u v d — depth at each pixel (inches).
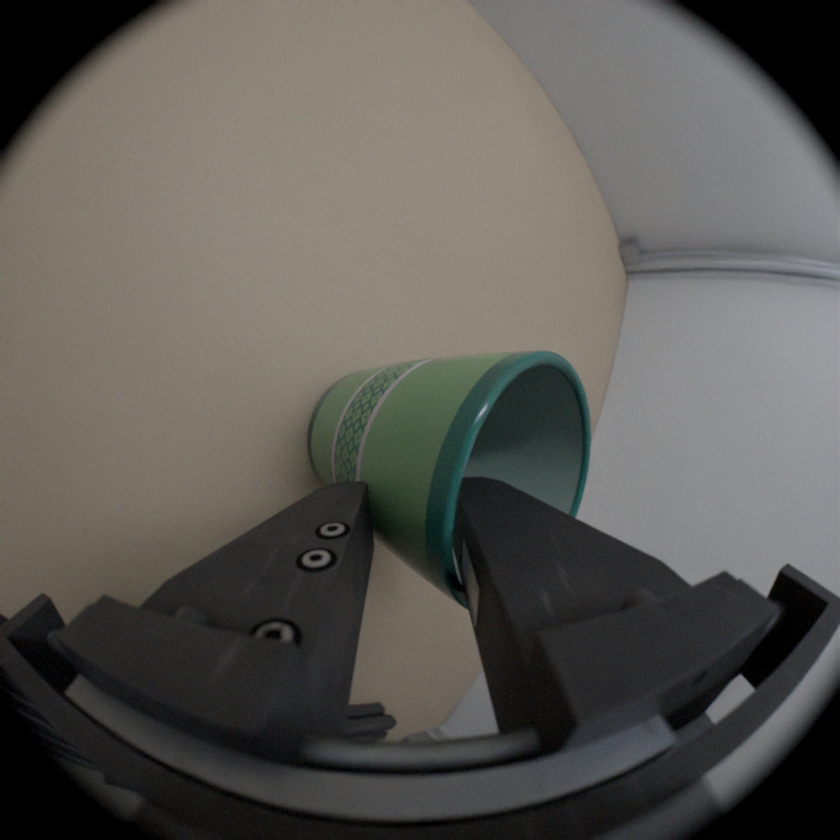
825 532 4.68
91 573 3.33
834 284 5.58
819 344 6.99
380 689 8.54
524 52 8.62
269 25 2.76
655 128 9.08
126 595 3.81
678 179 11.09
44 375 2.64
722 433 10.93
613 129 10.94
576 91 9.79
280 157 4.60
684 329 14.79
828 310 6.38
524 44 8.04
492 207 8.73
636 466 13.75
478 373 3.20
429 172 6.98
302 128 4.64
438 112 6.73
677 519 10.98
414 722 10.30
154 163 3.03
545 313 11.33
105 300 3.25
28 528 2.40
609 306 16.59
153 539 4.27
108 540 3.65
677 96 6.15
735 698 4.45
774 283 10.15
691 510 10.66
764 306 10.62
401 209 6.67
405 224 6.82
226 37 2.35
